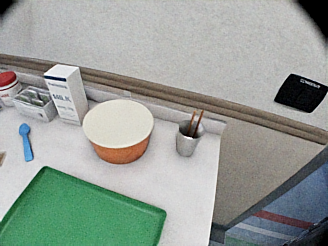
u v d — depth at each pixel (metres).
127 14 0.391
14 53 0.589
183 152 0.466
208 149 0.505
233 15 0.328
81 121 0.521
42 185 0.389
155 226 0.351
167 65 0.456
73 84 0.438
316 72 0.341
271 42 0.338
